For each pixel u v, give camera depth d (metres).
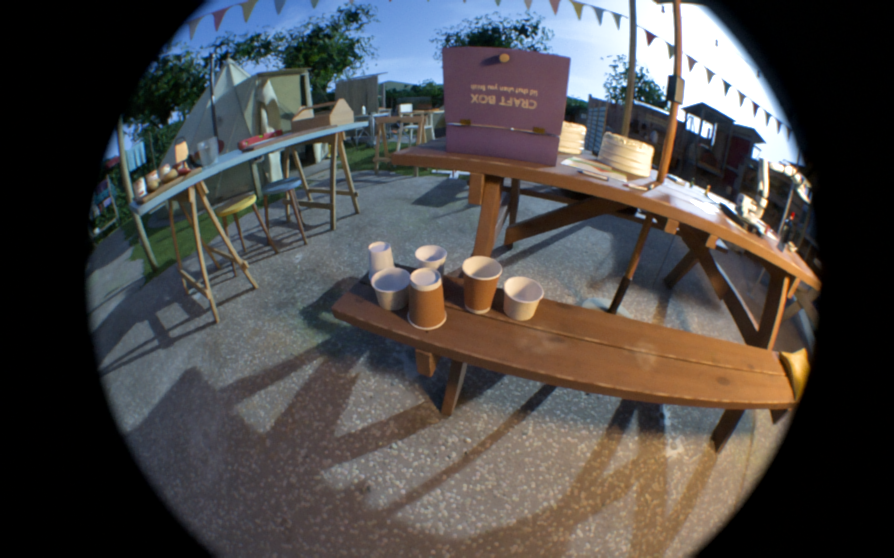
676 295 1.426
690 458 0.591
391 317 0.625
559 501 0.590
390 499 0.604
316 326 1.161
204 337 0.996
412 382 0.966
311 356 1.020
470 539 0.510
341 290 1.383
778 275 0.475
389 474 0.672
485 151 0.719
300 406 0.825
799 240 1.369
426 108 6.649
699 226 0.526
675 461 0.605
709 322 1.199
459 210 2.301
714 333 1.118
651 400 0.453
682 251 1.975
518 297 0.686
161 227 2.261
